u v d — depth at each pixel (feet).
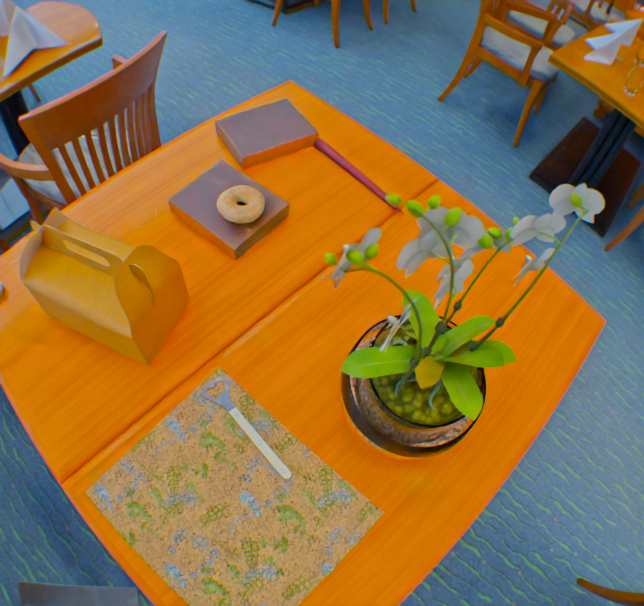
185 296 2.502
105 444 2.155
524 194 6.985
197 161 3.097
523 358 2.578
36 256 2.159
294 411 2.324
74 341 2.381
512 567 4.272
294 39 8.687
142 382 2.316
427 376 1.647
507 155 7.426
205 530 1.980
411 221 2.988
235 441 2.208
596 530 4.480
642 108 4.739
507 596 4.102
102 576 3.878
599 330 2.739
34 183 4.273
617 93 4.789
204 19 9.019
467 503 2.152
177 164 3.072
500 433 2.347
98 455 2.110
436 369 1.711
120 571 3.939
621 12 13.724
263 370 2.415
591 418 5.202
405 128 7.443
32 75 3.934
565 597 4.072
